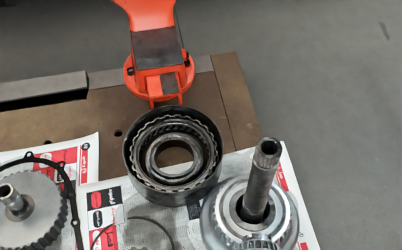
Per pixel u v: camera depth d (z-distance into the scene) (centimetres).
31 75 200.3
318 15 220.5
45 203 72.4
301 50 208.2
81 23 217.7
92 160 80.9
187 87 89.1
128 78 88.9
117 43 210.6
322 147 180.2
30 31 214.9
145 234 73.7
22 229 70.1
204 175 74.7
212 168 75.5
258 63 203.9
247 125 85.2
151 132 80.1
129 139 78.3
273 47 209.2
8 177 74.9
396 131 184.3
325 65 203.3
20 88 88.8
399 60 204.8
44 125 85.3
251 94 194.5
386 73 200.7
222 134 84.1
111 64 203.7
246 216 67.3
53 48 209.0
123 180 79.0
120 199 77.0
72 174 79.6
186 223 74.7
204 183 71.7
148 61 80.8
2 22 218.1
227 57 94.4
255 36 212.9
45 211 71.7
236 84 90.5
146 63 80.5
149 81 81.1
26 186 74.0
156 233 73.8
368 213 165.1
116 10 222.5
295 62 204.2
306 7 223.5
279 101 192.5
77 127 85.0
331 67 202.6
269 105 191.4
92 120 85.9
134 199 77.1
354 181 172.1
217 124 85.3
